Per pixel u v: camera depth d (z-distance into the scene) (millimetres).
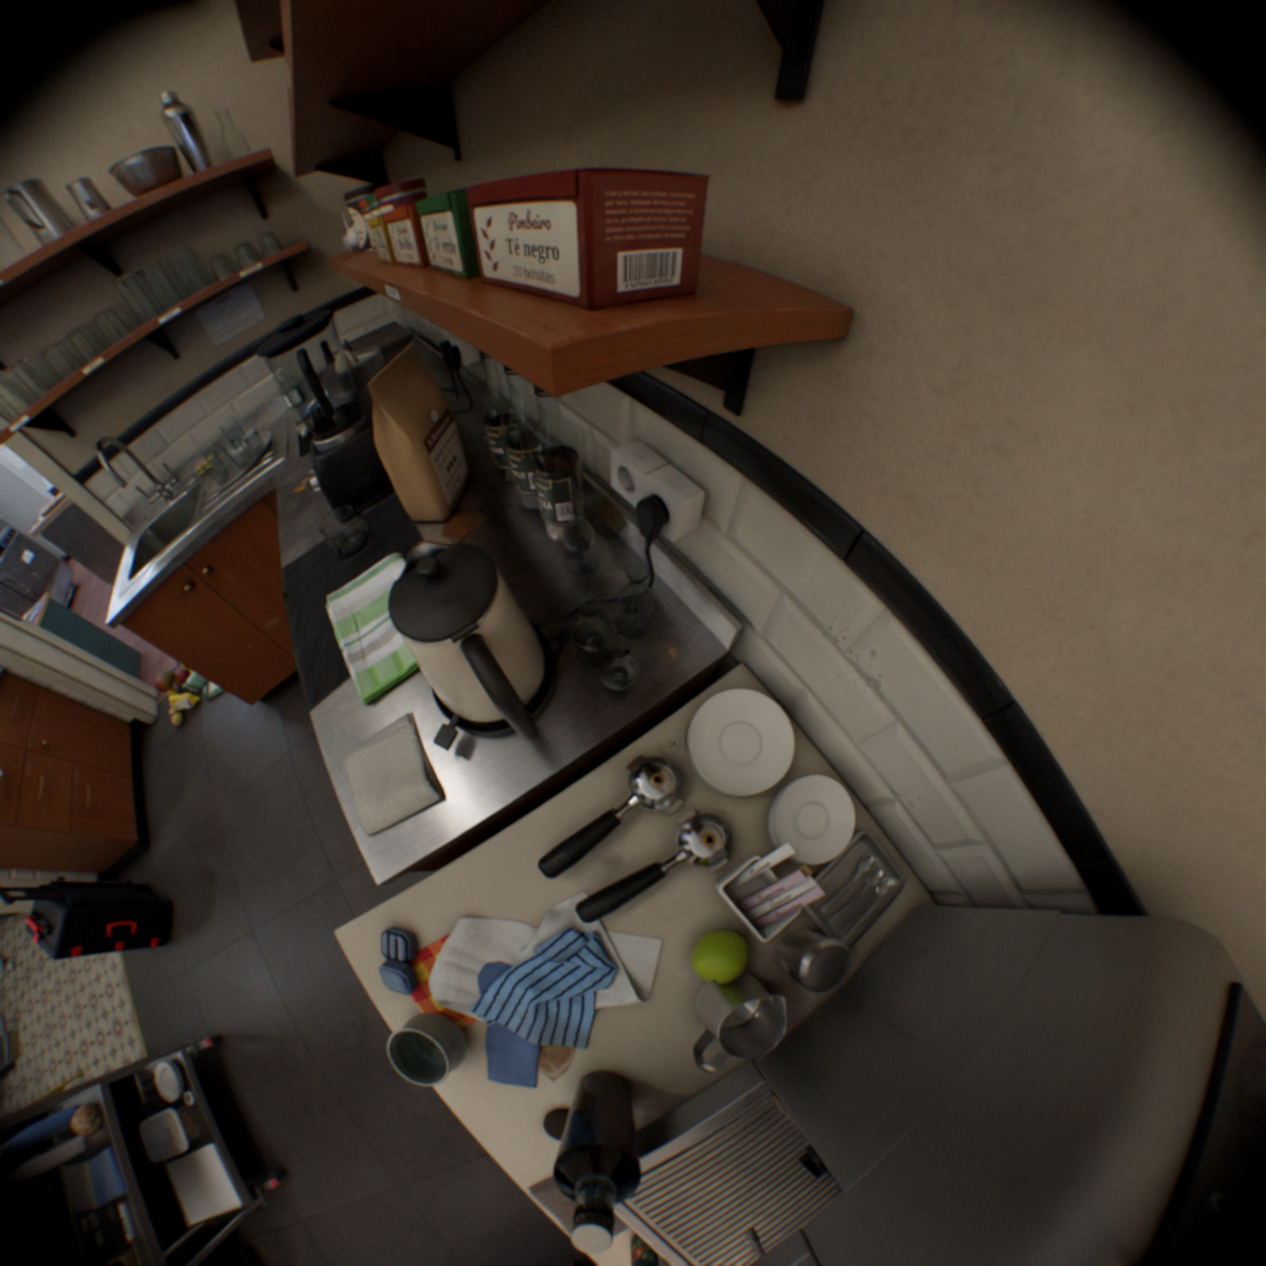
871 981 326
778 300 174
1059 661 192
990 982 192
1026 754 239
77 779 782
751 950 435
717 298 164
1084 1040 91
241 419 953
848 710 462
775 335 181
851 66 68
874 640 370
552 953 418
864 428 254
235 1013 809
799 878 406
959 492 214
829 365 241
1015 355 126
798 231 174
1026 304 102
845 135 101
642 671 583
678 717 580
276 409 1022
